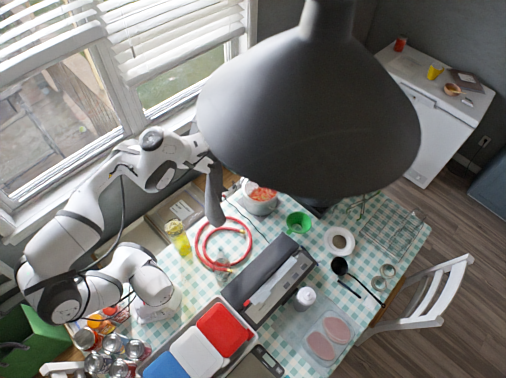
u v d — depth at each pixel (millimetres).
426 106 1995
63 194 1274
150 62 1242
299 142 363
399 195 2450
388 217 1465
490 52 1932
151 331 1142
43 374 877
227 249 1353
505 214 2183
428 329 1828
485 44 1926
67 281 616
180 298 1213
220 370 1066
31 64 866
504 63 1896
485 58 1988
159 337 1130
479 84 1996
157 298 869
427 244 2189
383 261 1329
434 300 1939
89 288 695
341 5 317
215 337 1037
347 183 368
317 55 355
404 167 394
